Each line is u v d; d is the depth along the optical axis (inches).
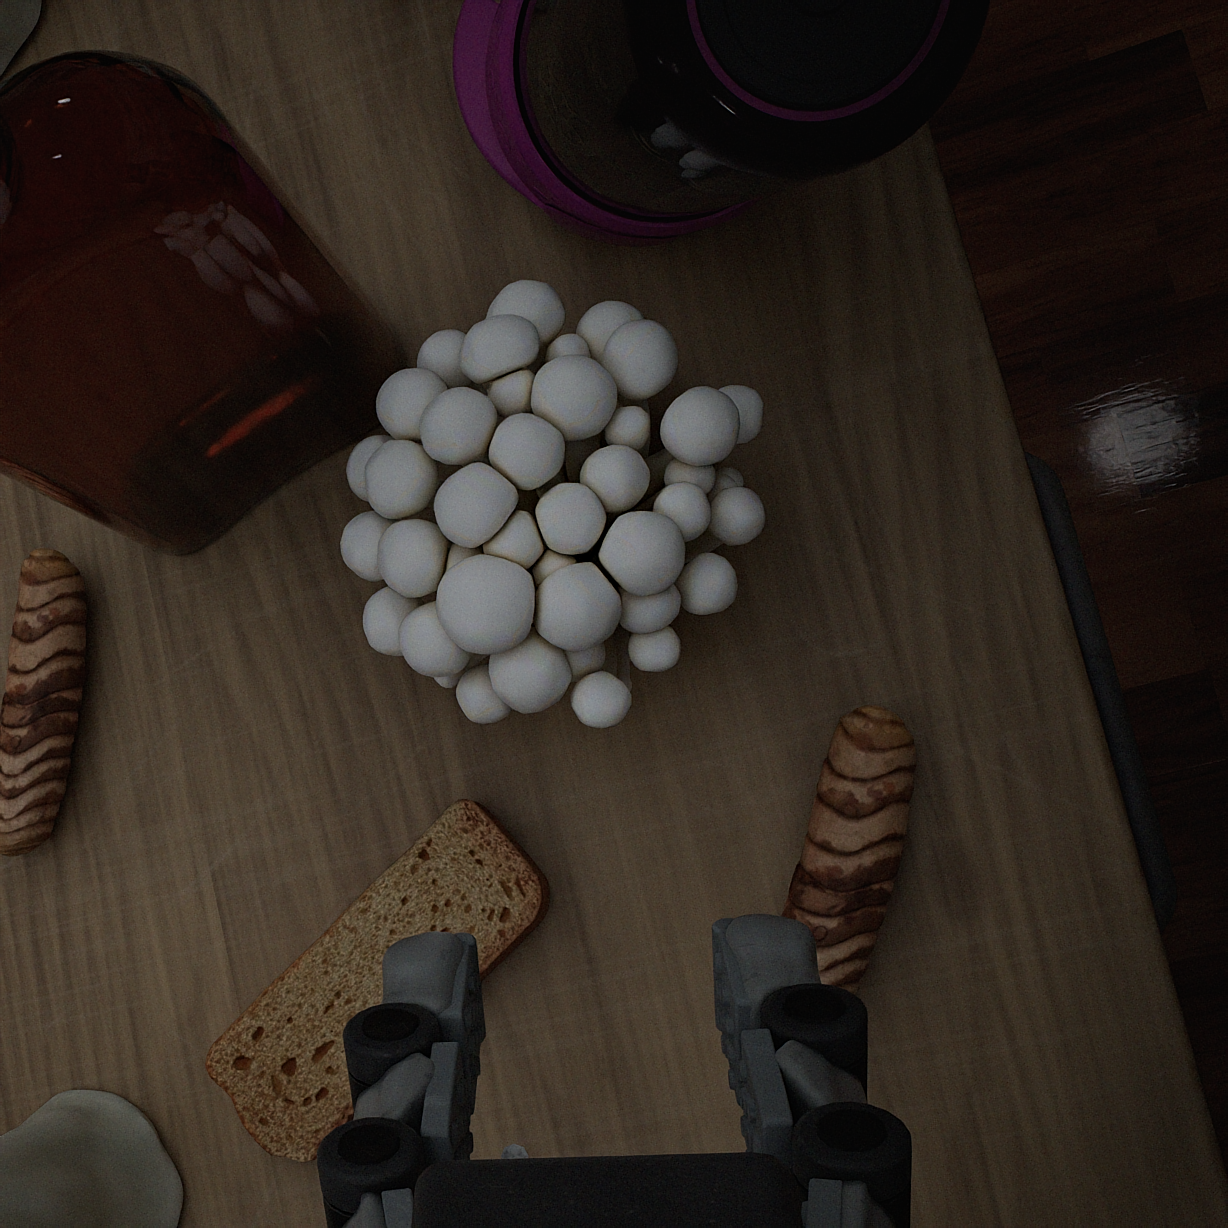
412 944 9.93
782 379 17.86
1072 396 49.81
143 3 20.71
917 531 17.31
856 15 12.83
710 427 15.46
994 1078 16.77
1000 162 50.86
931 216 17.43
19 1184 17.08
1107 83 49.94
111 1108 19.66
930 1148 16.94
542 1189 5.77
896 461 17.42
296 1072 18.69
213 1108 19.58
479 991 10.07
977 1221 16.75
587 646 15.73
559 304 16.39
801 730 17.59
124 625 20.32
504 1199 5.76
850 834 16.54
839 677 17.49
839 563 17.56
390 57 19.57
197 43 20.43
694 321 18.21
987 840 16.92
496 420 15.95
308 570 19.56
